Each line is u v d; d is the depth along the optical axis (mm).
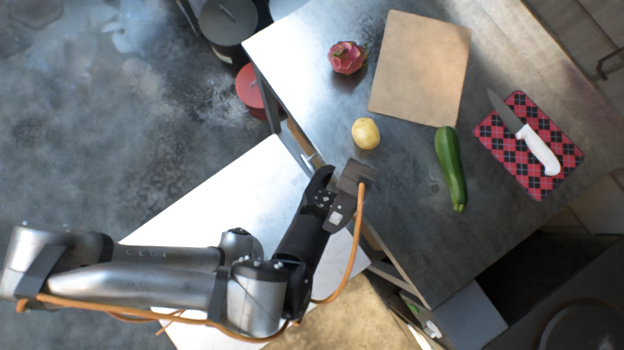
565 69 726
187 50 1704
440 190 752
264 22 1731
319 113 775
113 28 1718
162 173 1610
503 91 788
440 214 744
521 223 743
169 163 1618
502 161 760
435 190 752
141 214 1581
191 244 758
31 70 1680
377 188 751
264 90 1007
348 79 788
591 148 770
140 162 1617
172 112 1655
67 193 1591
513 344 767
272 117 1255
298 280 394
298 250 435
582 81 709
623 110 699
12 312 1509
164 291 308
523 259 1031
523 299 846
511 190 754
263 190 777
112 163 1615
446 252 732
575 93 739
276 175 783
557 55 723
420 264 728
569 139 770
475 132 770
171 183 1604
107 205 1585
